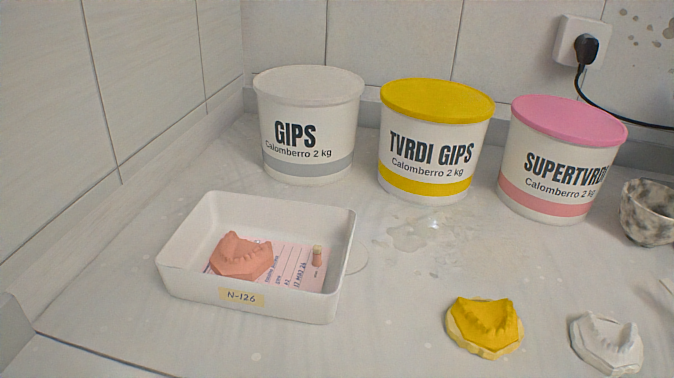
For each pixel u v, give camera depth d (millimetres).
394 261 524
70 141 431
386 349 412
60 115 410
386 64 798
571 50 672
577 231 592
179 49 614
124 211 553
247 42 837
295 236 552
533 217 607
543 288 491
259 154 748
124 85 505
